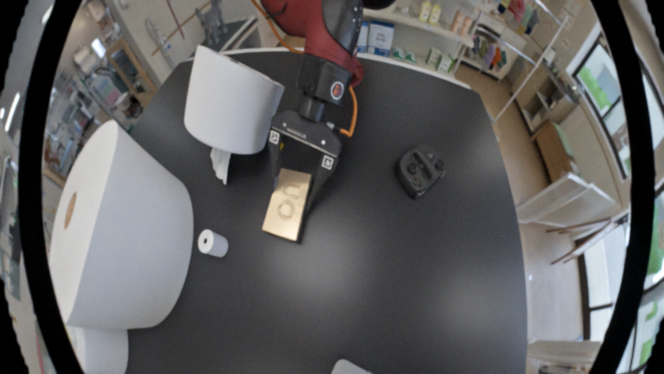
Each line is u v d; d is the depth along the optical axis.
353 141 0.460
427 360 0.260
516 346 0.240
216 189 0.399
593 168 0.799
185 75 0.637
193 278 0.310
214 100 0.253
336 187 0.407
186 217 0.339
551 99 1.367
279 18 0.264
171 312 0.272
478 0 0.764
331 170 0.320
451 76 1.270
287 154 0.442
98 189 0.132
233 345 0.265
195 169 0.423
